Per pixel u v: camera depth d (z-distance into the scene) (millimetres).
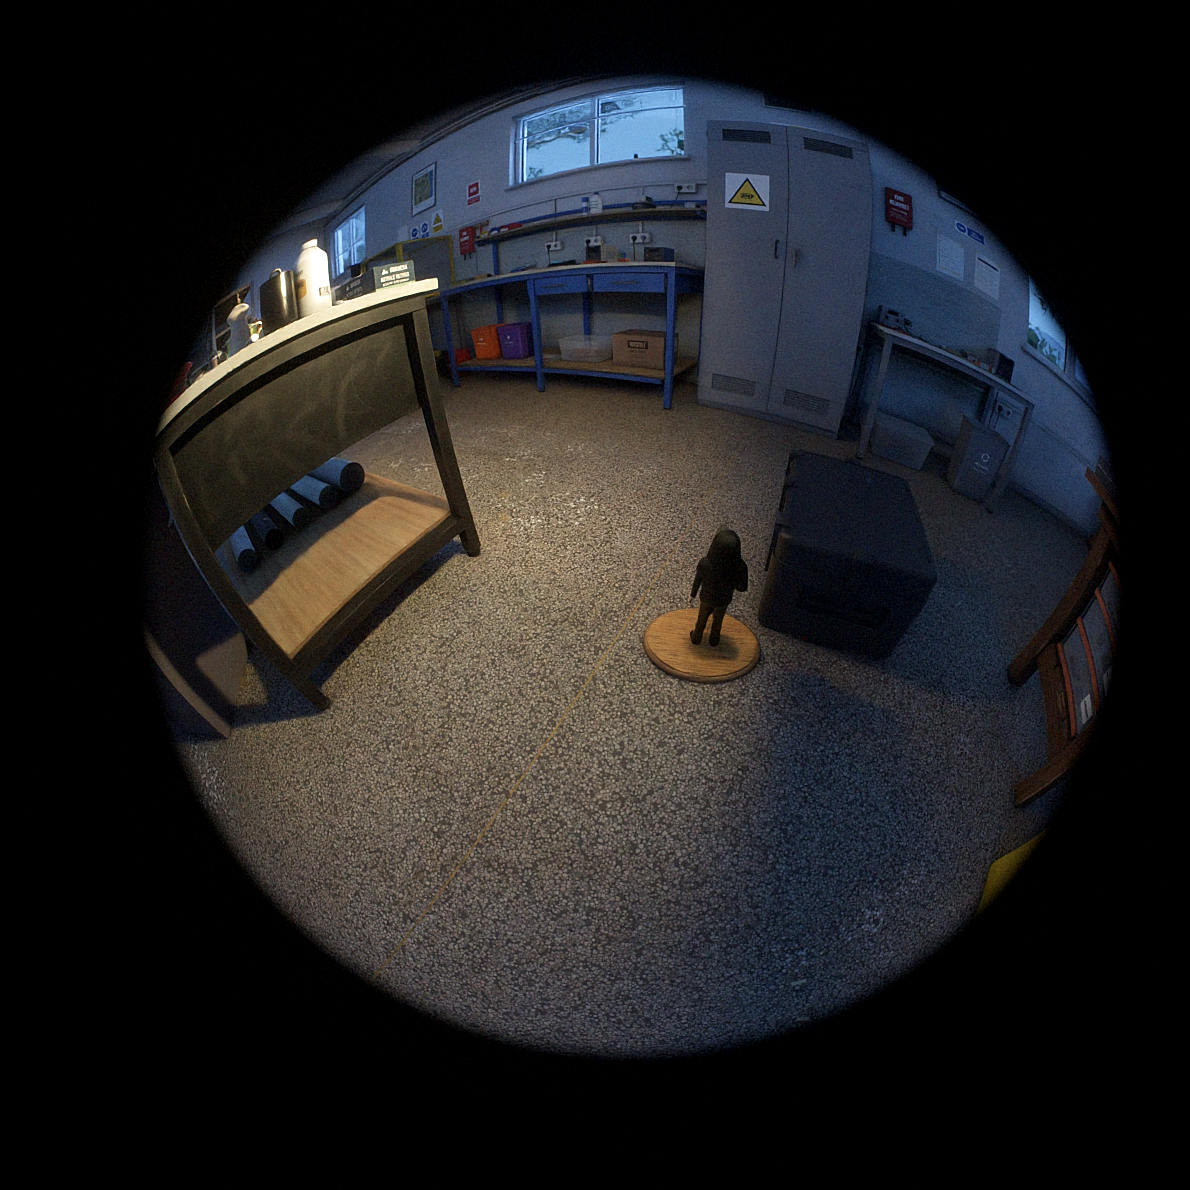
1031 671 686
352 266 2811
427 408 850
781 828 605
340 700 782
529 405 2304
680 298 2273
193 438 315
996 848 405
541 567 1166
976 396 1628
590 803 663
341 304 482
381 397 737
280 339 396
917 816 560
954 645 899
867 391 2080
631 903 510
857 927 403
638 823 633
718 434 1927
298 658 681
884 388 2001
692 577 1134
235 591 477
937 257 1198
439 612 1025
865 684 840
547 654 932
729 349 1938
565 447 1795
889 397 2018
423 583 1111
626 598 1073
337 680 825
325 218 2507
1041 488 1599
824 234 1243
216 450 384
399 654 909
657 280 1693
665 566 1170
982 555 1225
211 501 404
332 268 3228
